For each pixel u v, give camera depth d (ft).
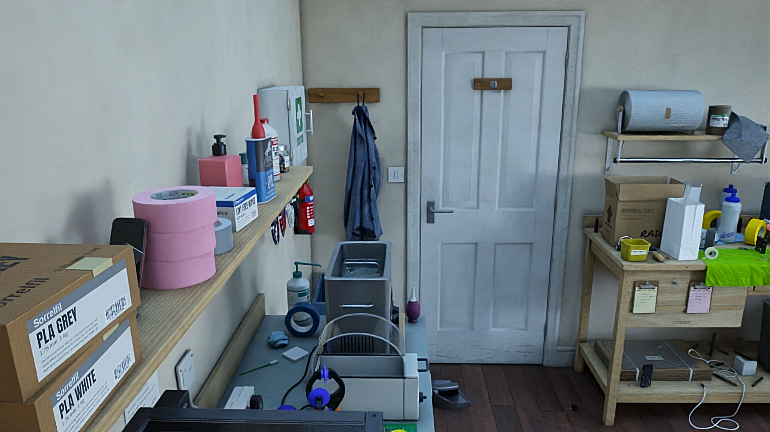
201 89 4.851
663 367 9.439
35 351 1.599
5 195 2.436
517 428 9.279
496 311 10.921
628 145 9.897
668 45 9.399
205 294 2.890
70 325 1.758
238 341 5.718
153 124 3.912
